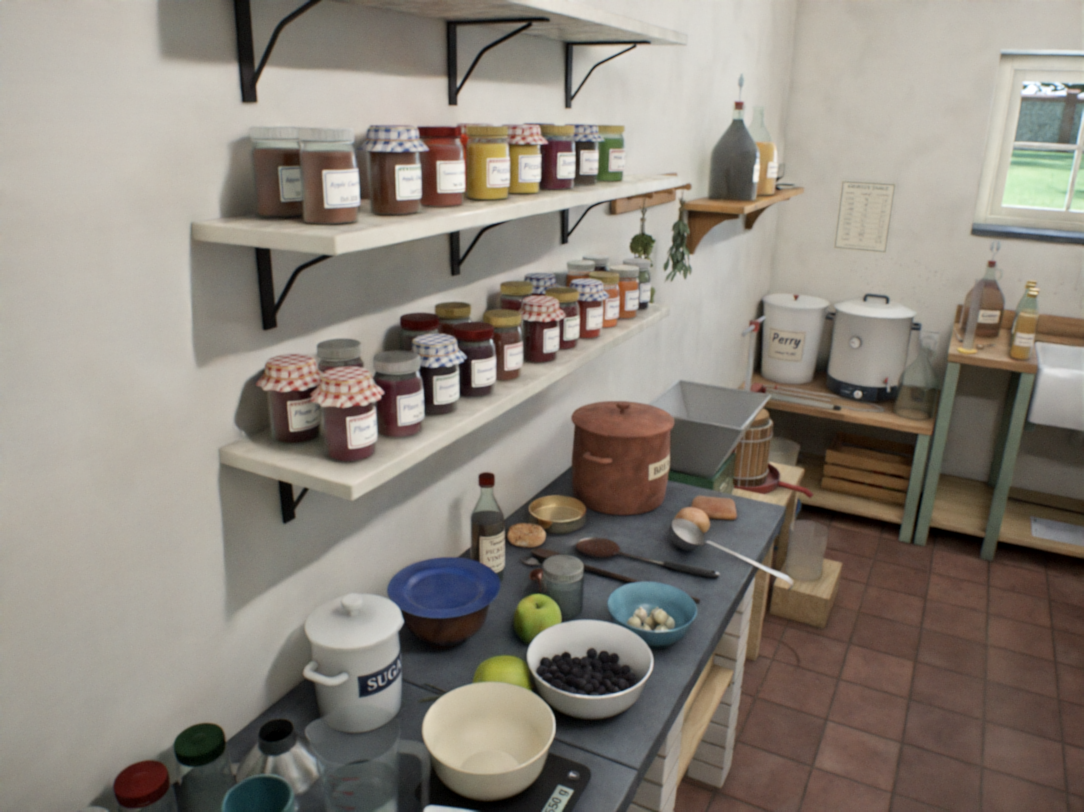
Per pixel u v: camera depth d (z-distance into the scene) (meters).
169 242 1.046
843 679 2.788
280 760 1.185
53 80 0.876
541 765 1.146
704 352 3.367
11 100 0.840
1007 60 3.666
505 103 1.702
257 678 1.332
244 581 1.270
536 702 1.233
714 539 1.937
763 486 3.067
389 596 1.496
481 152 1.323
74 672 1.025
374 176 1.130
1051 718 2.598
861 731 2.549
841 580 3.392
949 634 3.037
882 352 3.728
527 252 1.896
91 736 1.062
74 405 0.967
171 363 1.082
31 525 0.943
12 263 0.873
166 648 1.153
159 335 1.058
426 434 1.239
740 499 2.140
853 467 4.162
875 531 3.799
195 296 1.098
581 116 2.021
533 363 1.596
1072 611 3.181
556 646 1.455
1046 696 2.703
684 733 1.943
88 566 1.020
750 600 2.187
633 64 2.245
